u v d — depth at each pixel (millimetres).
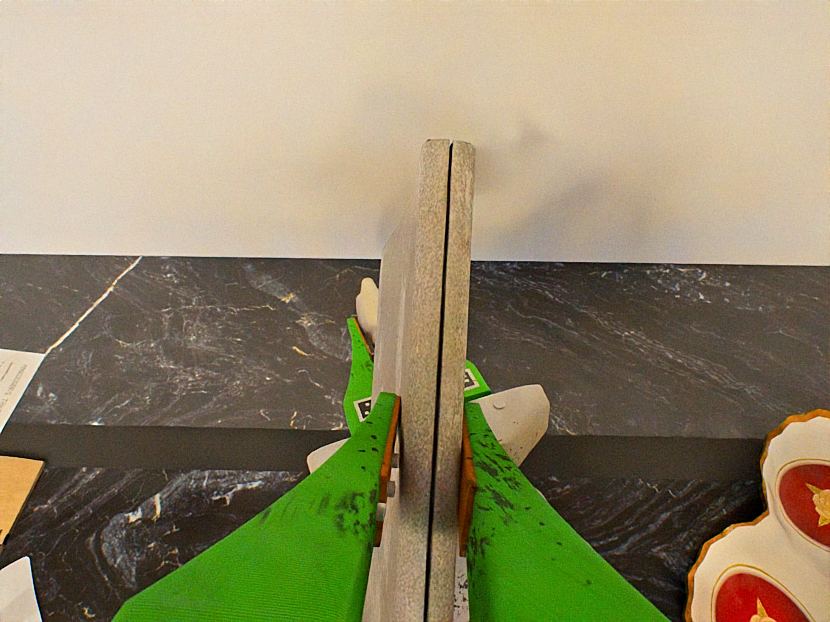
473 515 88
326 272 550
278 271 549
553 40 384
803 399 484
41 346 494
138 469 434
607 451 452
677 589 396
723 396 484
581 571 68
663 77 406
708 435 463
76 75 403
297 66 398
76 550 400
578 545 74
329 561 65
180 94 415
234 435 452
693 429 465
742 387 489
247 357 493
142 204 502
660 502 430
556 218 517
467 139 448
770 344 516
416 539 97
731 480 442
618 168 472
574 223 523
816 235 537
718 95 418
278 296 532
